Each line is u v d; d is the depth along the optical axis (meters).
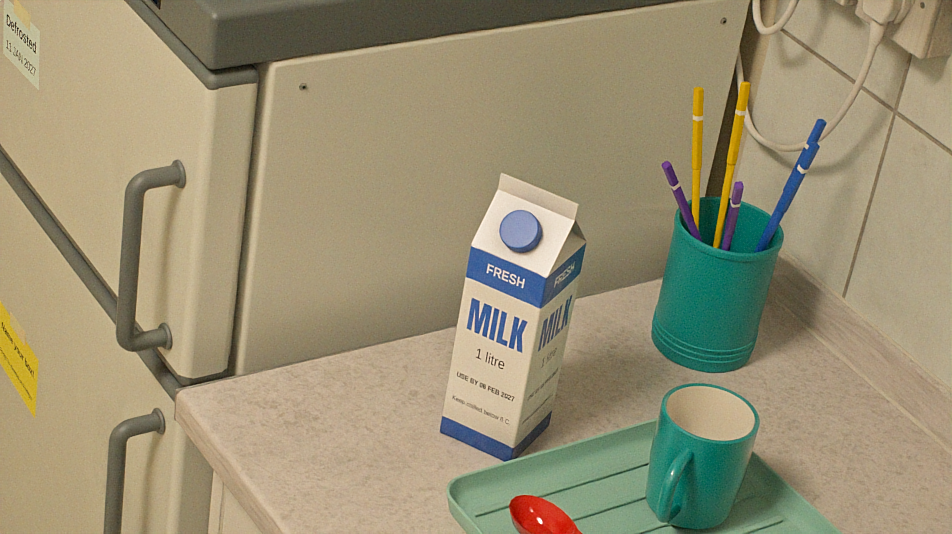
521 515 1.667
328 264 1.828
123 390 1.929
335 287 1.847
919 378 1.862
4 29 2.020
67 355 2.036
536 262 1.646
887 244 1.878
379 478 1.700
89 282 1.954
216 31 1.634
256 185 1.744
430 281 1.906
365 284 1.864
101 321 1.944
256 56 1.667
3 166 2.098
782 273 1.995
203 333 1.793
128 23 1.768
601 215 1.981
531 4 1.794
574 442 1.741
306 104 1.720
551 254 1.645
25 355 2.138
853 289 1.928
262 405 1.758
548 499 1.703
